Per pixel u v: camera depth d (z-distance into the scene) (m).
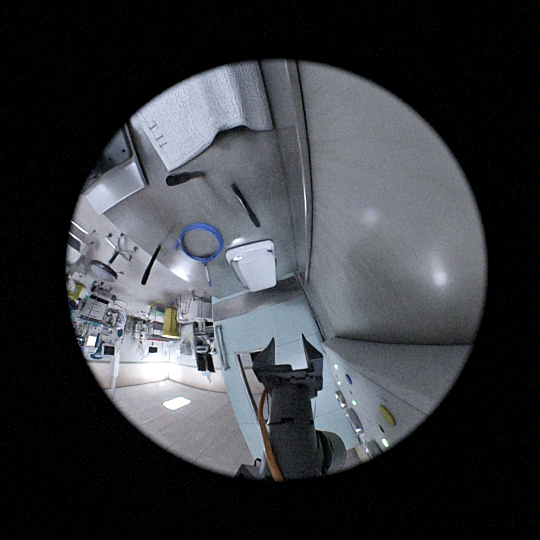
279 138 0.102
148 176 0.064
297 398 0.067
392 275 0.068
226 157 0.117
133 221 0.098
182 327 3.240
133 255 0.625
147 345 1.809
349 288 0.163
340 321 0.233
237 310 0.668
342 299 0.199
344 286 0.179
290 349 0.484
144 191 0.078
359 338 0.148
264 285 0.417
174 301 1.799
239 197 0.189
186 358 2.440
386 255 0.071
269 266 0.337
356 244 0.113
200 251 0.275
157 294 1.386
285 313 0.603
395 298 0.066
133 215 0.090
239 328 0.600
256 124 0.074
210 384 1.890
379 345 0.081
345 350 0.137
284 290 0.681
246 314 0.644
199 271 0.337
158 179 0.082
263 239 0.326
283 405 0.059
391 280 0.070
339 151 0.057
